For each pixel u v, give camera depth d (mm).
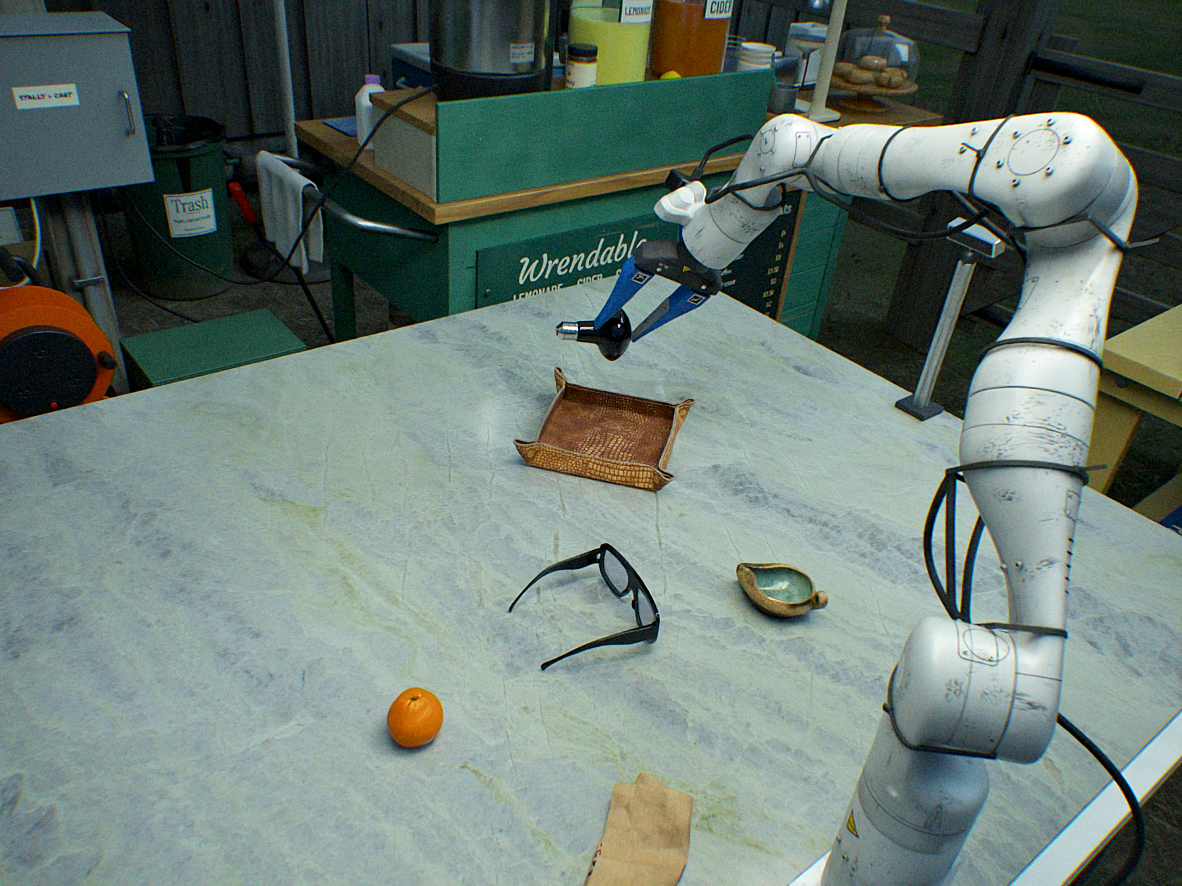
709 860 882
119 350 2122
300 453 1375
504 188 1934
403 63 3694
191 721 965
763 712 1037
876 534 1326
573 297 1908
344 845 865
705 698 1047
